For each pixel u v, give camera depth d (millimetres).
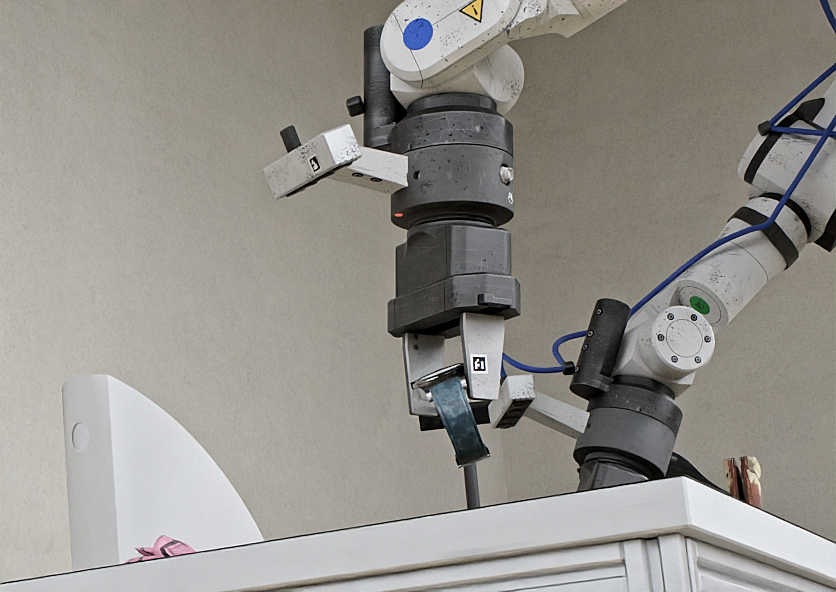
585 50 3455
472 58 1262
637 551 987
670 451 1706
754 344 3196
